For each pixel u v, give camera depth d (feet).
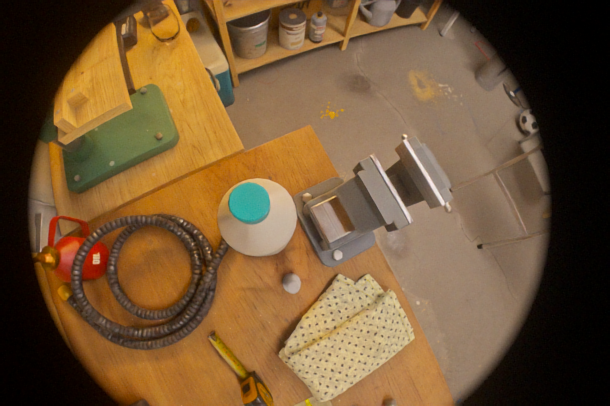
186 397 1.148
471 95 5.217
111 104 1.074
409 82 5.171
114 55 1.144
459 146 4.872
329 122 4.833
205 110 1.876
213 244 1.334
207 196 1.392
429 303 4.143
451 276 4.264
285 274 1.316
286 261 1.331
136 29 2.008
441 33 5.574
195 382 1.170
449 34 5.686
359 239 1.329
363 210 1.073
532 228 4.555
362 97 5.005
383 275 1.337
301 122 4.805
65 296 1.154
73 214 1.649
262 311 1.269
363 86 5.072
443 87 5.205
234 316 1.257
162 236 1.331
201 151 1.798
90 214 1.657
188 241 1.264
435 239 4.405
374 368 1.159
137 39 1.986
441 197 1.008
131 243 1.313
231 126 1.853
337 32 4.915
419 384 1.208
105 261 1.234
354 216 1.104
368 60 5.249
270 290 1.295
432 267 4.287
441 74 5.295
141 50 2.001
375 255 1.359
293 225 0.765
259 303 1.278
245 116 4.783
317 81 5.043
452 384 3.813
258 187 0.581
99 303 1.229
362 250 1.317
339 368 1.124
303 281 1.312
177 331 1.186
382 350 1.160
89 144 1.615
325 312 1.218
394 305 1.224
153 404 1.123
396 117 4.938
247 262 1.321
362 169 1.028
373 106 4.968
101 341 1.182
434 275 4.257
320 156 1.476
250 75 5.008
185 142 1.809
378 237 4.368
